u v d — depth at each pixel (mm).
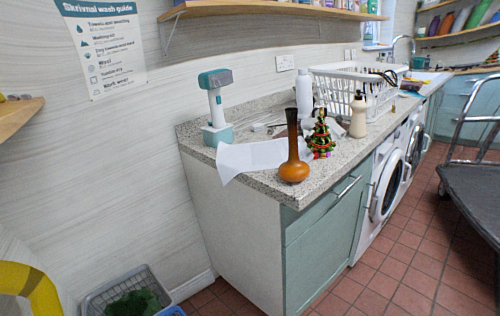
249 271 997
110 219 914
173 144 1036
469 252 1296
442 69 2458
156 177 1021
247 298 1177
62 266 810
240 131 1056
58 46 643
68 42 655
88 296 878
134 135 909
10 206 672
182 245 1205
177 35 899
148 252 1077
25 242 719
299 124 1045
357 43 1821
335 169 698
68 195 772
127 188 941
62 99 686
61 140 715
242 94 1203
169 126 1002
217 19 990
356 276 1291
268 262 836
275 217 700
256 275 961
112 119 830
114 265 964
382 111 1033
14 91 612
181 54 940
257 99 1253
